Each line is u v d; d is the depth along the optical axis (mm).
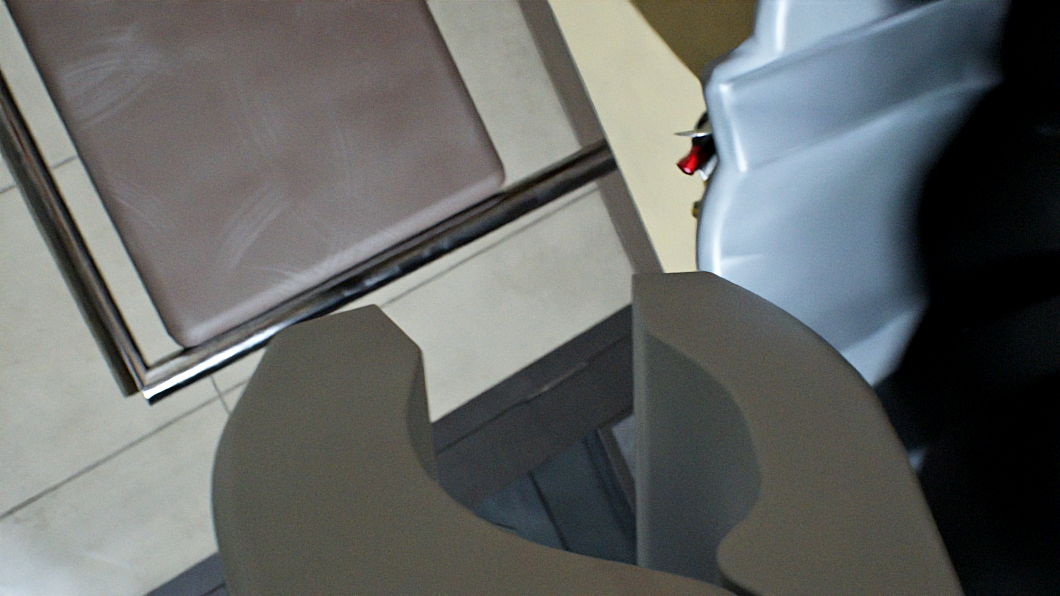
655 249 510
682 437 189
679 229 491
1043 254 334
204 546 1534
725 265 308
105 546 1481
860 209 322
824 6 257
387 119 810
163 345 1519
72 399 1468
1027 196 333
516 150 1741
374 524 151
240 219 781
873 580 139
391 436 166
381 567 145
